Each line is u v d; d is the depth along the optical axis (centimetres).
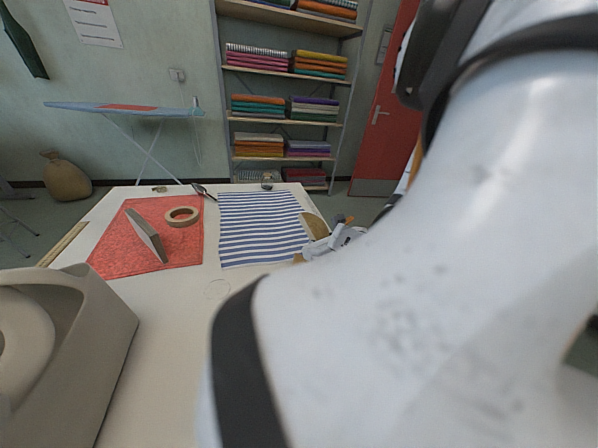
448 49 13.7
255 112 196.0
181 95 198.8
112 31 166.3
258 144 212.5
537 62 7.2
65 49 166.0
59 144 201.9
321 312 6.9
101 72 179.2
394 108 212.5
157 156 231.2
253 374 6.3
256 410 5.9
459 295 5.3
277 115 200.7
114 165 225.5
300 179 251.4
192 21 174.8
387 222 9.0
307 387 5.8
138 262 56.2
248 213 82.1
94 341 28.4
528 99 6.9
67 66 171.9
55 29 158.5
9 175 206.6
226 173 264.1
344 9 165.2
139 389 34.6
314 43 205.8
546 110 6.4
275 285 8.7
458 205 6.8
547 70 6.9
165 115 174.5
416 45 18.6
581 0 6.9
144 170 236.5
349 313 6.4
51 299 33.9
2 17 144.0
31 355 20.2
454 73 9.8
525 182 5.9
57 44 163.3
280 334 6.9
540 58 7.2
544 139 6.1
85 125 198.3
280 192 100.1
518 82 7.4
